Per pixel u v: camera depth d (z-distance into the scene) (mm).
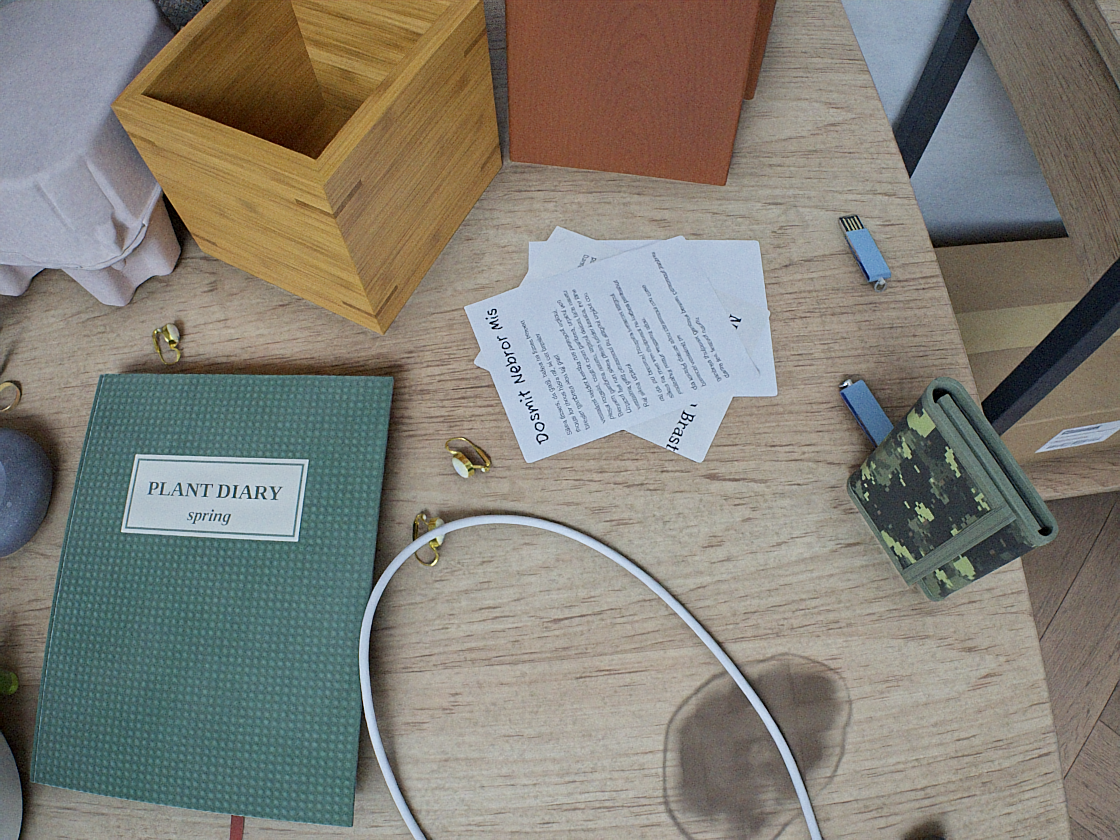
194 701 357
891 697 376
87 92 370
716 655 381
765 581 397
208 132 340
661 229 468
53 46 384
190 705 356
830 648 385
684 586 396
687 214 472
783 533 405
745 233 468
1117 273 492
